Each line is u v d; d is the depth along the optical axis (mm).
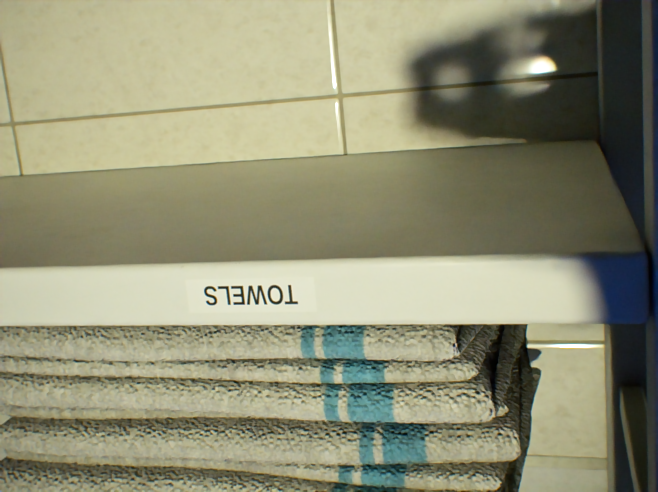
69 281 317
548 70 578
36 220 443
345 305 288
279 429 343
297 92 631
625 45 530
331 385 321
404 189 428
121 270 310
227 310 301
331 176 508
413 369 313
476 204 365
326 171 535
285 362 328
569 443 636
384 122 618
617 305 263
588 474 637
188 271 302
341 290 288
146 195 502
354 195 424
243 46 635
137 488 359
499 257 271
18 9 680
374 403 311
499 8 578
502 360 353
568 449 637
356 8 605
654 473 277
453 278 276
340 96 623
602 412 623
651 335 271
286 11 619
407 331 309
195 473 360
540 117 587
